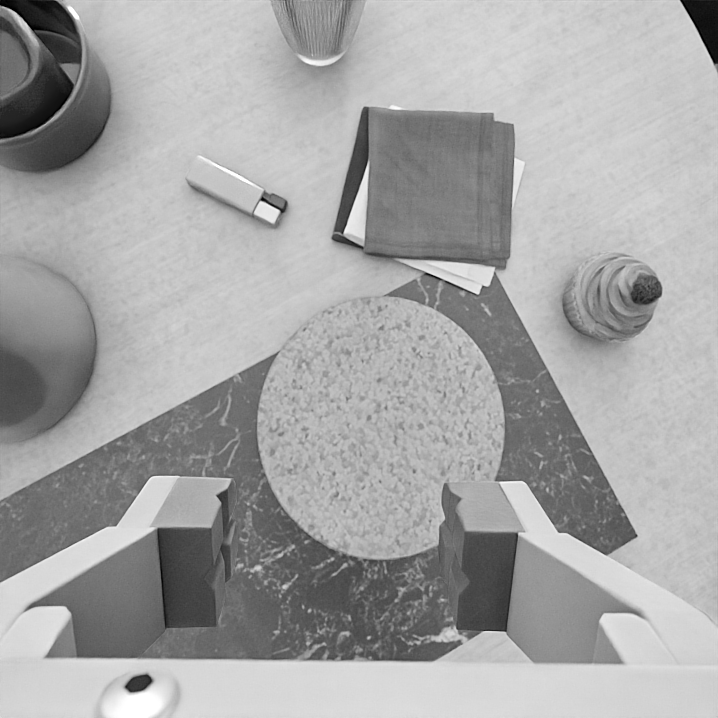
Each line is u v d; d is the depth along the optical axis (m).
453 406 0.391
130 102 0.426
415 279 0.414
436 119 0.411
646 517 0.397
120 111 0.424
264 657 0.374
